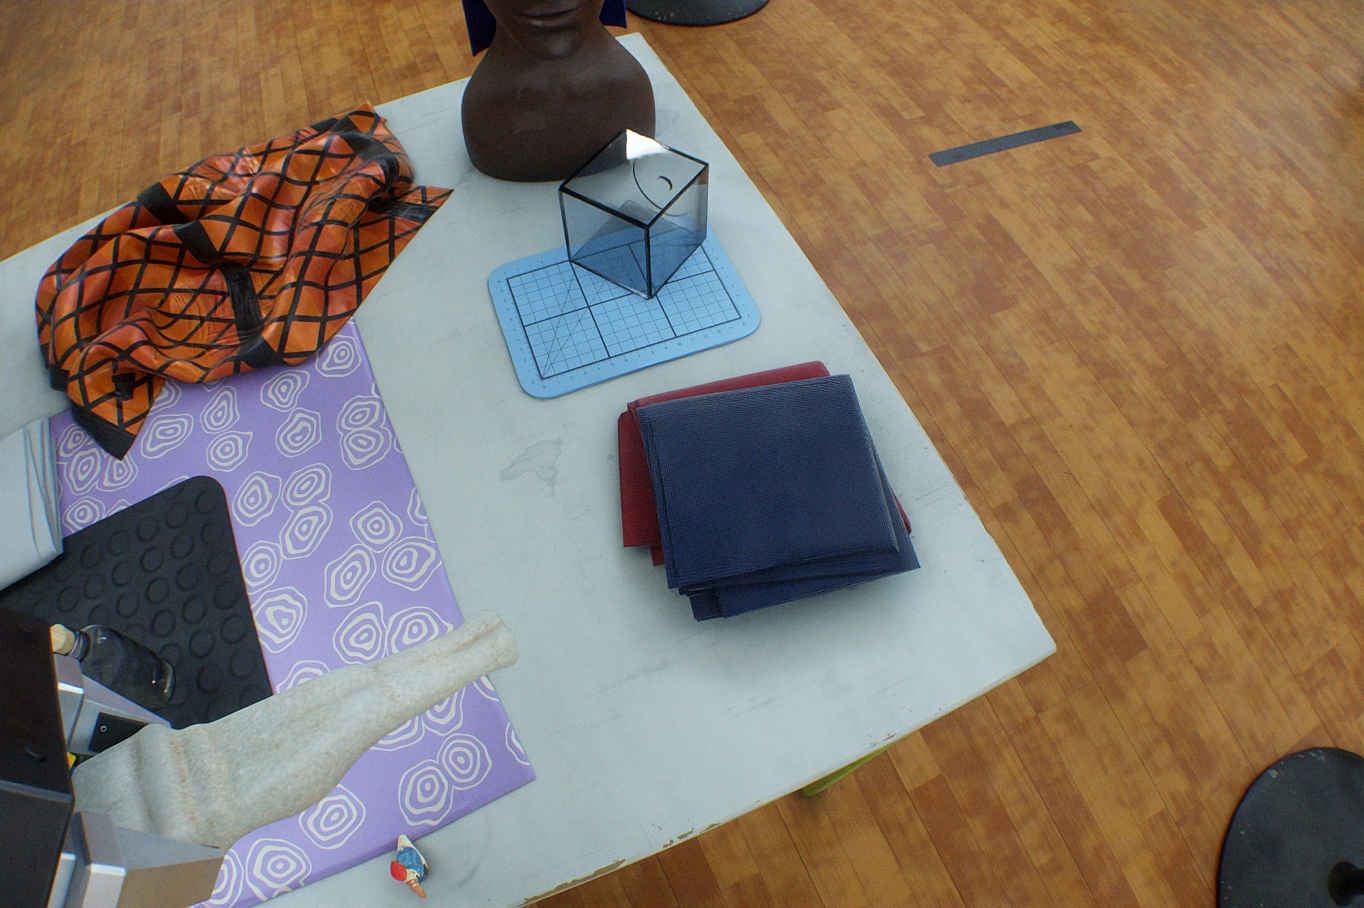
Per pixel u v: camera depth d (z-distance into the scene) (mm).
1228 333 1613
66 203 1829
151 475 524
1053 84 2043
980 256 1698
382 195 654
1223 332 1614
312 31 2170
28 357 579
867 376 567
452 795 426
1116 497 1412
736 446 496
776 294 603
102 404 531
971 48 2112
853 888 1095
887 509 478
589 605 484
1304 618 1284
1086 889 1078
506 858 411
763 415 506
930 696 457
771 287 606
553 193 656
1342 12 2517
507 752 439
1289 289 1691
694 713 453
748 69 2021
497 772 434
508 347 574
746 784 433
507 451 536
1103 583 1329
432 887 401
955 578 493
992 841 1123
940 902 1081
